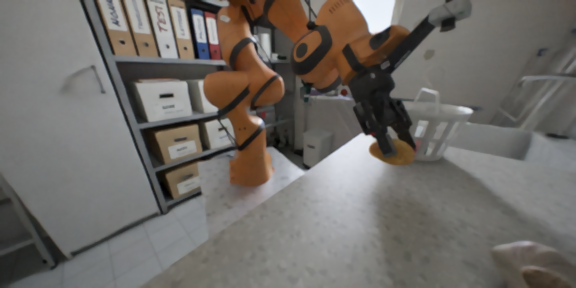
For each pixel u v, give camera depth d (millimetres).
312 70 379
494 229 224
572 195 285
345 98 1489
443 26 238
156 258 1086
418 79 1436
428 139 367
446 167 369
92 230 1104
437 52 1316
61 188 958
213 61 1385
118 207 1173
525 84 535
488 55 1159
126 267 1036
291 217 242
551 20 976
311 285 165
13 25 734
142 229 1287
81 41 876
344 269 178
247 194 584
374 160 399
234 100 499
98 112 986
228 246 202
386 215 245
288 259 188
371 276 172
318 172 351
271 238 211
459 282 167
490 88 1196
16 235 1136
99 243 1181
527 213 249
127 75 1326
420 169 362
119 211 1184
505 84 1148
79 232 1061
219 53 1417
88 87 934
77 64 886
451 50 1264
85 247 1139
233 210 516
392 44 287
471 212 251
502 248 159
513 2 1039
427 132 360
